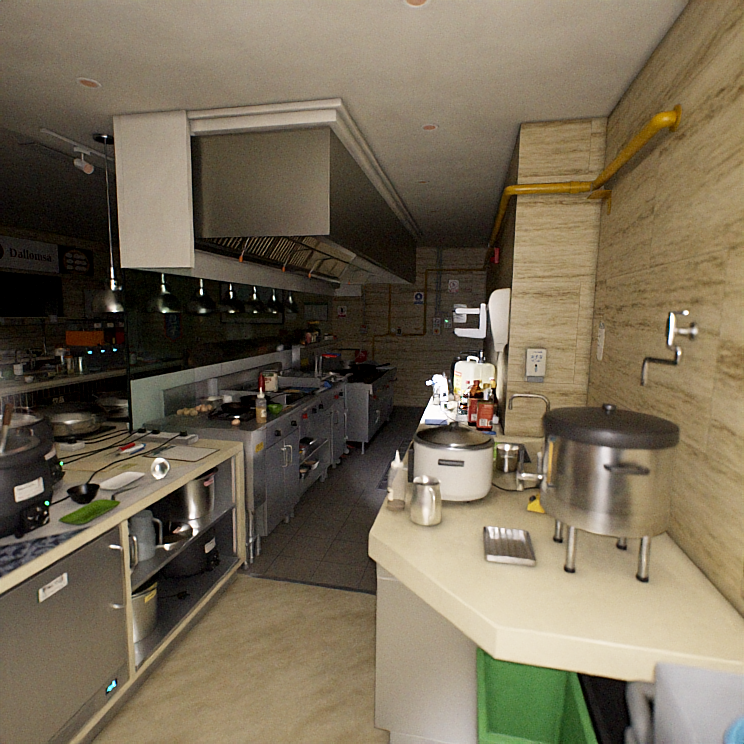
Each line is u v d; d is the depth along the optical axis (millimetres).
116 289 3075
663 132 1804
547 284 2755
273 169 2605
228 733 1786
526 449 2658
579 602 1221
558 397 2818
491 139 2942
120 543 1809
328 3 1668
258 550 3090
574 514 1305
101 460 2377
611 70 2096
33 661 1449
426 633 1617
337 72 2147
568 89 2278
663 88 1821
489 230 6122
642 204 1997
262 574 2869
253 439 2780
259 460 2874
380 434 6219
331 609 2540
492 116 2600
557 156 2662
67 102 2498
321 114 2464
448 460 1777
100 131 2899
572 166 2652
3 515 1457
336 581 2805
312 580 2812
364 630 2376
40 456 1543
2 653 1349
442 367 7889
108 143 3039
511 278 2882
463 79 2195
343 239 2869
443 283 7720
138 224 2713
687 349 1533
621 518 1246
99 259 8692
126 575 1833
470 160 3349
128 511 1830
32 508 1513
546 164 2679
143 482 2075
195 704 1915
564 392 2807
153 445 2652
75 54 2026
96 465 2287
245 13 1731
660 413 1725
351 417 5290
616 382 2246
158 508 2641
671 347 1435
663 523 1276
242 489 2771
